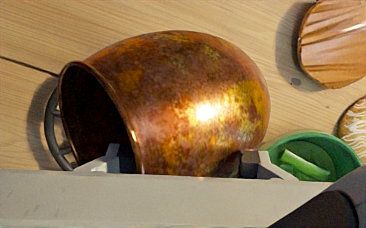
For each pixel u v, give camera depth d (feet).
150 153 0.737
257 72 0.873
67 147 1.778
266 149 1.718
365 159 2.074
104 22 1.682
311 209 0.311
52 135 1.745
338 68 1.843
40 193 0.605
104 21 1.681
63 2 1.629
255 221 0.603
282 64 1.878
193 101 0.752
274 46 1.842
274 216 0.616
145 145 0.730
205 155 0.788
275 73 1.887
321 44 1.794
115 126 0.975
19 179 0.626
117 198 0.613
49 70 1.710
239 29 1.788
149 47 0.763
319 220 0.299
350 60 1.835
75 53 1.704
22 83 1.709
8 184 0.614
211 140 0.783
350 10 1.751
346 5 1.742
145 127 0.723
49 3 1.622
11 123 1.758
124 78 0.725
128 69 0.732
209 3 1.728
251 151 0.829
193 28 1.752
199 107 0.757
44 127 1.731
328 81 1.862
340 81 1.868
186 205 0.616
